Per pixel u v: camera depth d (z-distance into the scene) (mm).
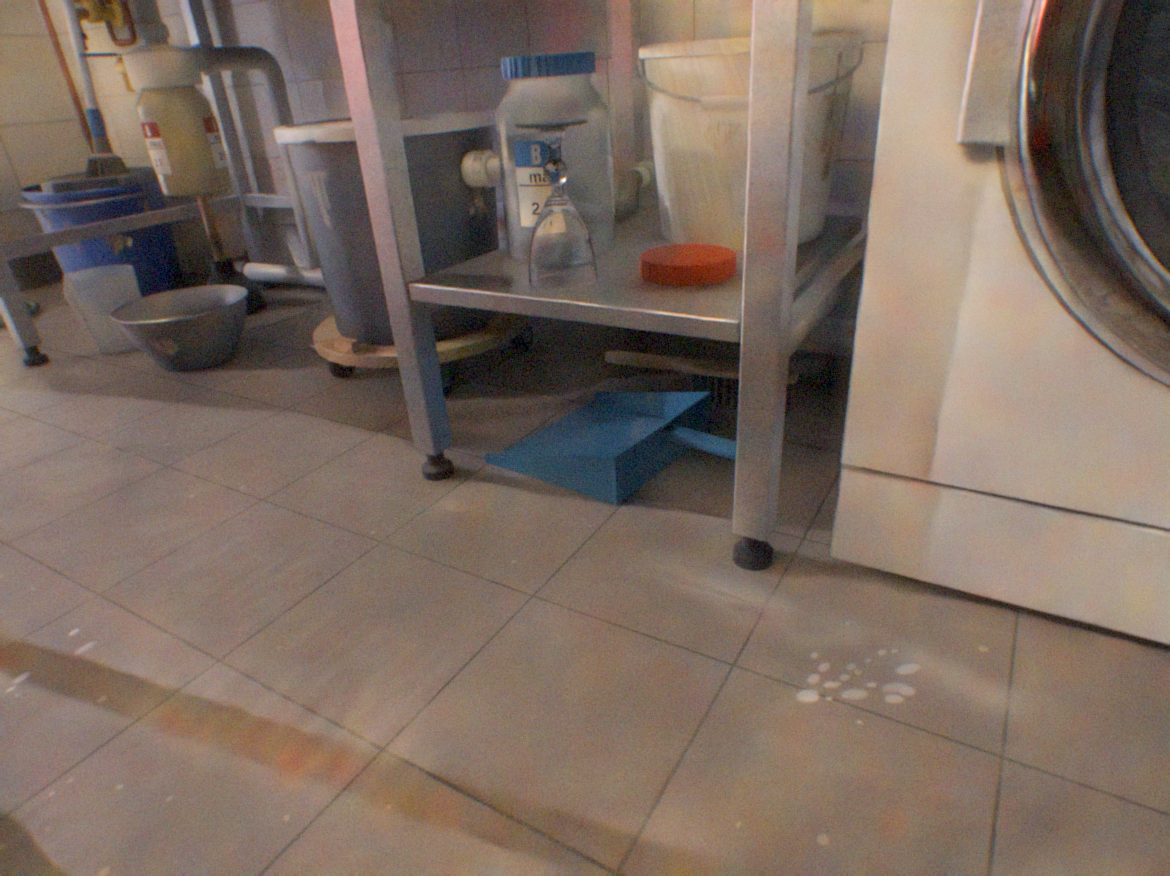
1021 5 415
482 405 1084
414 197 978
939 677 568
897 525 635
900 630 617
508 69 726
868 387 593
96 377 1297
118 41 1706
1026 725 523
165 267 1753
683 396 963
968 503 594
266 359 1326
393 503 851
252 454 986
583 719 554
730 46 697
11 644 667
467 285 748
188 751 547
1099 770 486
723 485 844
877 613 638
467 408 1078
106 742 559
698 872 443
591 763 518
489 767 520
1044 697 544
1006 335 522
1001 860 437
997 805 469
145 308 1342
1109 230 428
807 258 768
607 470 806
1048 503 559
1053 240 446
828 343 1075
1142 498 523
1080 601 581
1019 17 418
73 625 686
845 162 1043
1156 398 491
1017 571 597
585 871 448
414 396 843
